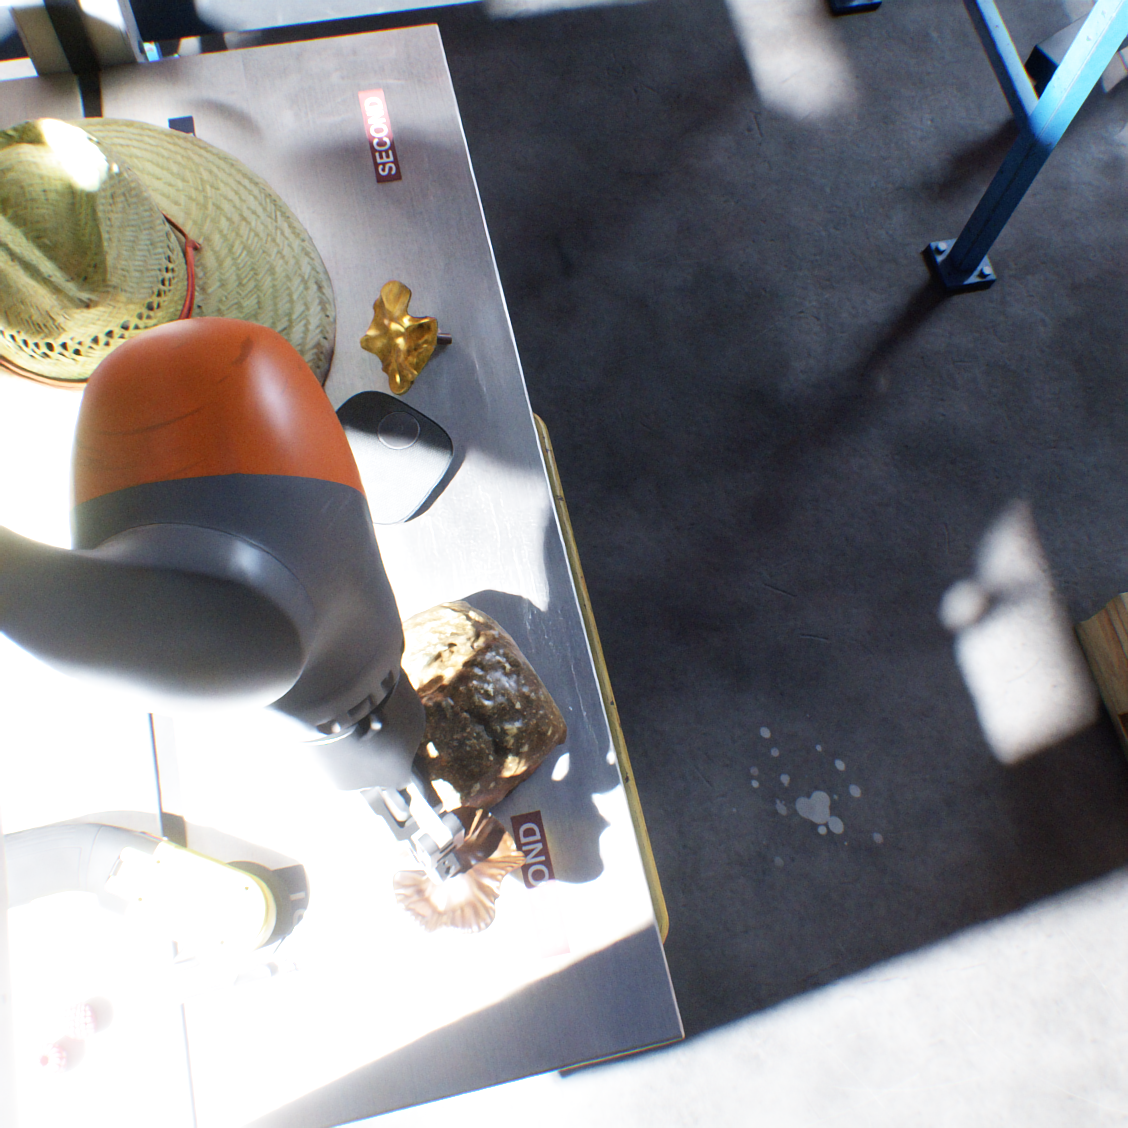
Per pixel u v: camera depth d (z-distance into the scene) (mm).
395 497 963
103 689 527
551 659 942
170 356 537
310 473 539
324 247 1067
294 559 526
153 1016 832
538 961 860
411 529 975
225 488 515
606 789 908
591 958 863
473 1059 834
